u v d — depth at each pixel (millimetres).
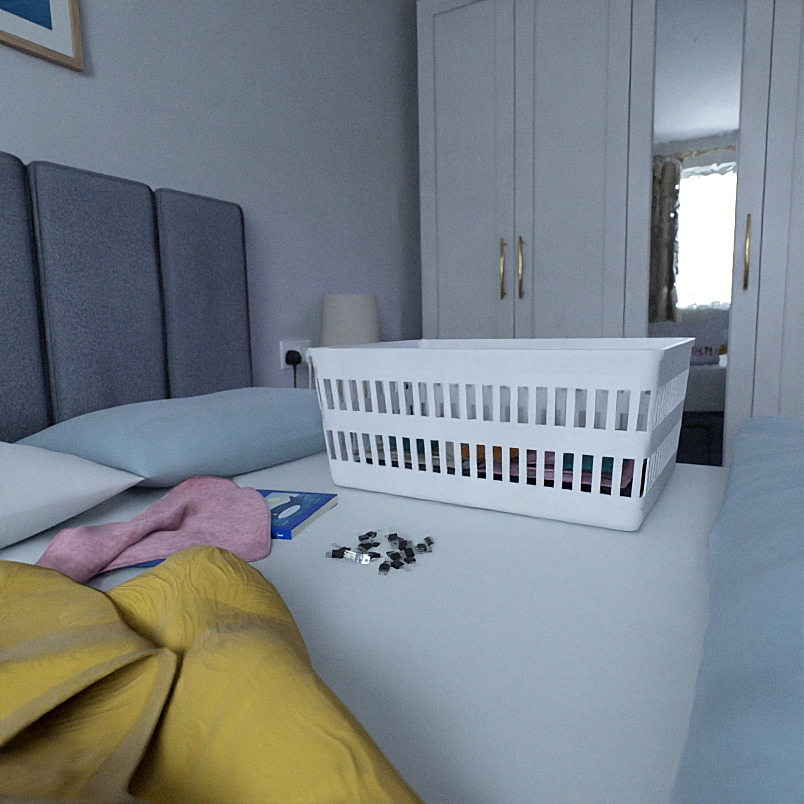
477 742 360
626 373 658
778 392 1885
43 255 1130
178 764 303
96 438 948
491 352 735
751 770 185
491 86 2231
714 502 809
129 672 376
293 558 648
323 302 1904
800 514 516
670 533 706
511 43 2167
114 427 966
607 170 2057
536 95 2153
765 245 1854
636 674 425
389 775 252
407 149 2480
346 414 883
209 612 413
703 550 657
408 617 518
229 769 275
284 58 1803
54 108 1213
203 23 1532
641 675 424
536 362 710
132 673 374
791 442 802
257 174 1725
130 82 1359
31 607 459
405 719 385
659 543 678
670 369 733
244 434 981
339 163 2070
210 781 279
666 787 318
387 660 454
